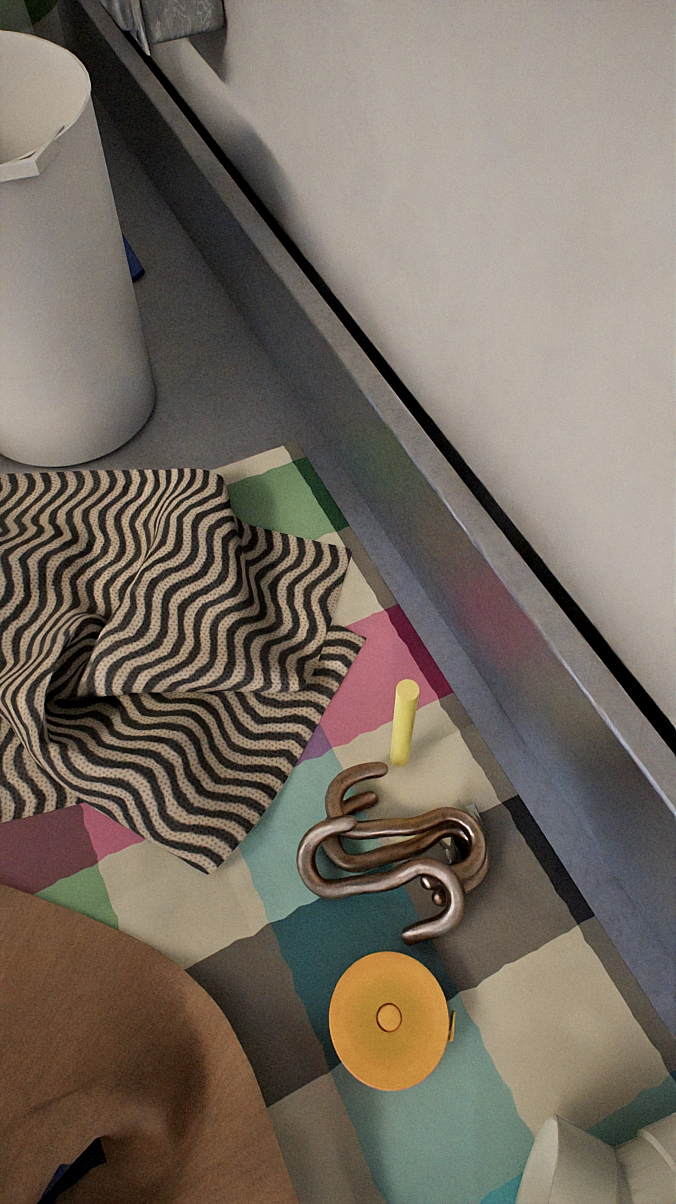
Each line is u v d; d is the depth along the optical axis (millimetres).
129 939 354
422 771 396
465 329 350
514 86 261
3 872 374
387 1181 308
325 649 434
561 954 350
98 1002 333
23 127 454
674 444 257
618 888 365
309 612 446
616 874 364
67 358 443
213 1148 296
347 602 452
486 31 264
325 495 495
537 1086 324
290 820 383
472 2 265
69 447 497
